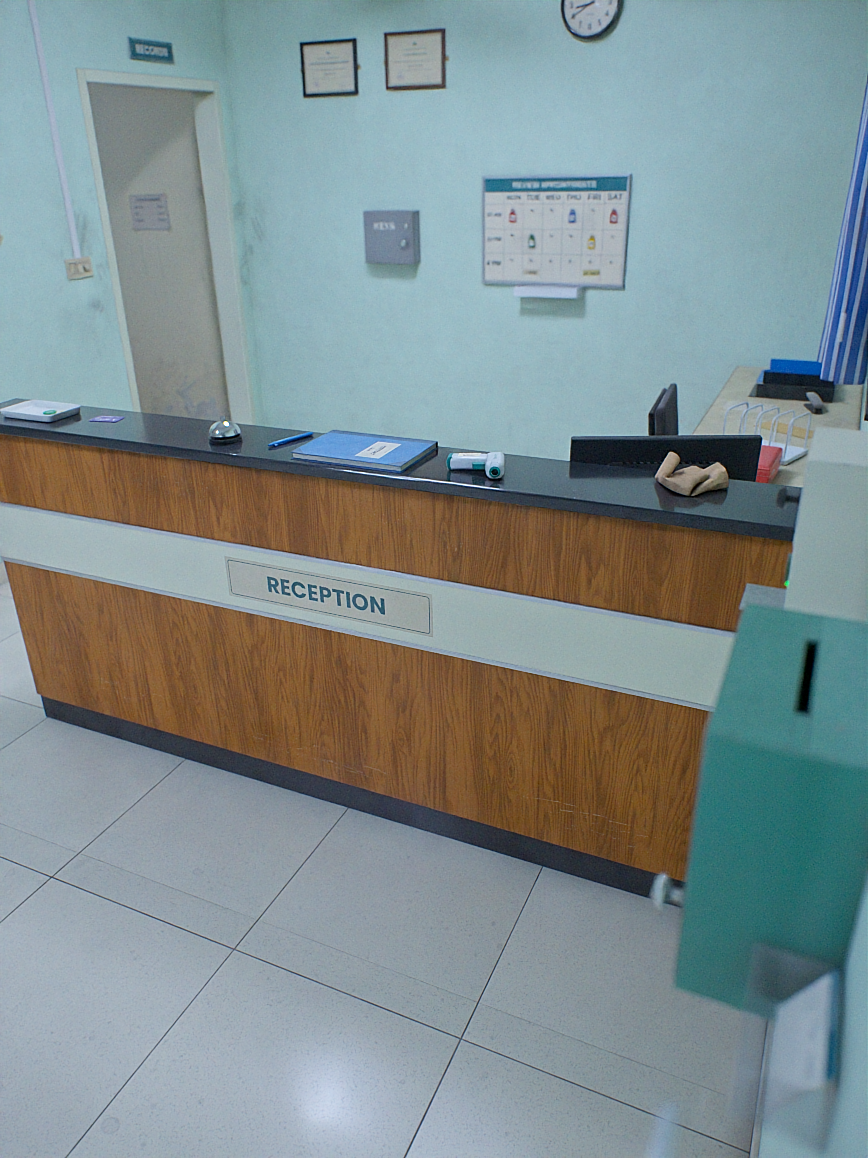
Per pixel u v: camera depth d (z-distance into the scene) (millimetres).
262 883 2361
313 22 4619
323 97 4754
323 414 5558
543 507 1896
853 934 755
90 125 4128
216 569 2441
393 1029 1957
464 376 5053
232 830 2550
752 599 1400
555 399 4879
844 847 725
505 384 4967
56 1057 1916
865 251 2897
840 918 753
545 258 4584
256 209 5188
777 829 745
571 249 4511
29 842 2525
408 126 4625
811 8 3724
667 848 2176
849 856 726
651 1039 1919
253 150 5048
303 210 5065
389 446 2167
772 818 742
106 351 4443
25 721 3076
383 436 2245
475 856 2432
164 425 2457
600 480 1960
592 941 2161
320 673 2437
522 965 2102
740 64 3907
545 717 2174
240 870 2406
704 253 4271
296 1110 1796
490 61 4333
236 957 2144
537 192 4470
